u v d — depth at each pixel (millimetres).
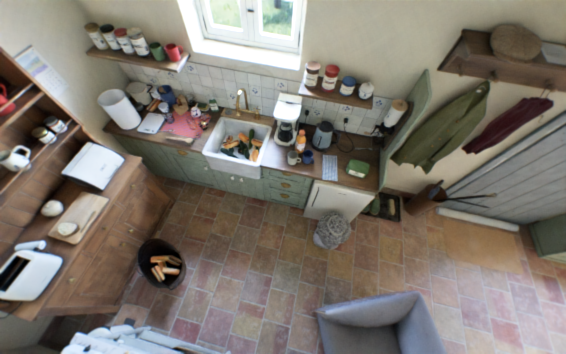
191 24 1589
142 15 1551
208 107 2107
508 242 2460
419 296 1531
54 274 1393
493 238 2476
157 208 2274
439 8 1141
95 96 1847
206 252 2318
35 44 1399
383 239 2441
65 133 1490
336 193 1863
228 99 2020
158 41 1697
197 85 1966
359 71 1522
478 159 1936
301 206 2411
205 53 1690
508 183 2041
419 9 1164
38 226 1553
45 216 1589
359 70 1516
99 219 1591
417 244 2425
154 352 1526
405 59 1387
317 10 1276
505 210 2401
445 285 2230
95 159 1671
